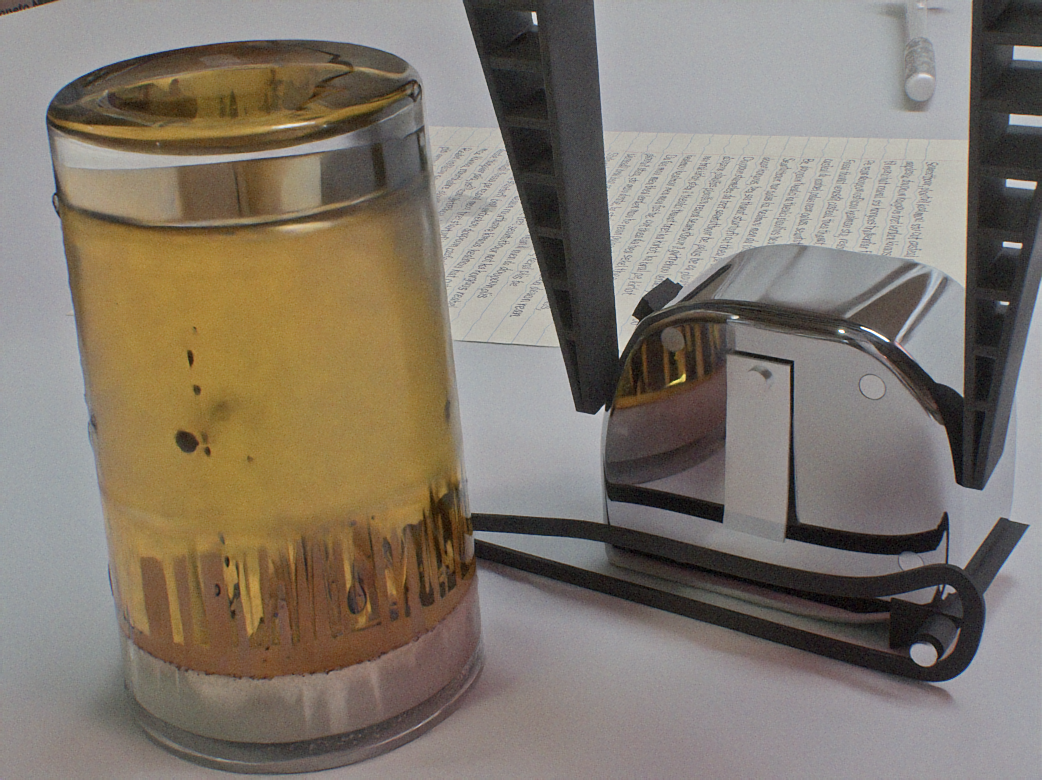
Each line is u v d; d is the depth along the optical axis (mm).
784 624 374
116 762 343
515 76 352
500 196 644
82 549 421
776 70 786
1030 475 429
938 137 682
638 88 772
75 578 408
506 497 433
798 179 644
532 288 559
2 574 412
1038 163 303
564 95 344
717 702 350
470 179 665
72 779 339
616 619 379
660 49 833
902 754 332
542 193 362
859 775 327
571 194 353
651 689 355
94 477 455
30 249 619
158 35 912
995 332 327
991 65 300
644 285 556
